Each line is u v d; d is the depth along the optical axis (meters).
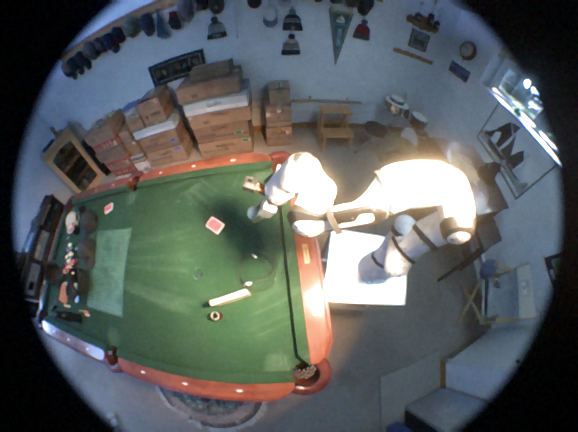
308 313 0.802
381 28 1.273
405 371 1.154
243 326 0.803
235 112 1.829
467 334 1.215
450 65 1.364
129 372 0.553
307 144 2.453
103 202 1.136
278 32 1.401
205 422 0.900
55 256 0.841
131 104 1.525
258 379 0.642
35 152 1.039
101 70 1.082
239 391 0.603
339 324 1.454
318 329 0.765
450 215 0.335
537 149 0.630
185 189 1.174
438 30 1.023
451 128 1.824
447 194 0.319
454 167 0.366
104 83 1.249
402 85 1.966
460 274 1.583
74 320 0.587
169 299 0.840
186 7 0.863
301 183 0.499
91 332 0.638
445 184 0.312
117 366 0.545
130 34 0.859
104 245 0.954
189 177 1.175
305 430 0.922
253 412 1.019
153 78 1.521
